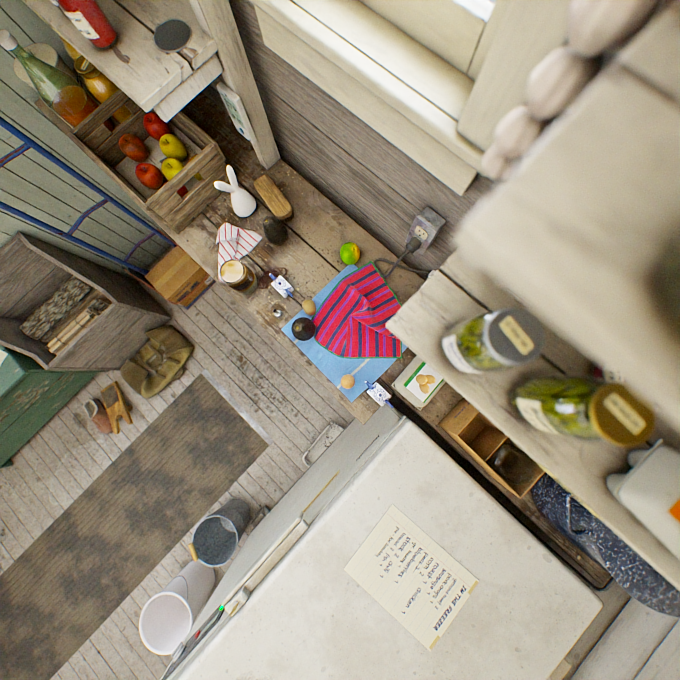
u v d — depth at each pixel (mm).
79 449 1600
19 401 1327
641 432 252
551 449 370
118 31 510
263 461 1543
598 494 359
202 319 1684
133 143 778
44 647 1451
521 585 581
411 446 633
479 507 607
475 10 325
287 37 461
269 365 1623
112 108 741
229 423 1579
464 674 562
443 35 364
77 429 1618
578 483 362
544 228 126
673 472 303
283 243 787
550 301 125
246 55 558
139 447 1582
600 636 600
